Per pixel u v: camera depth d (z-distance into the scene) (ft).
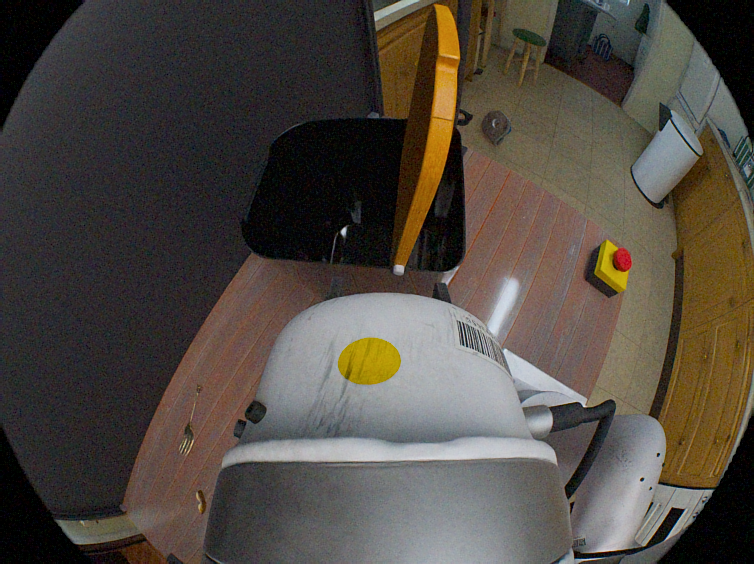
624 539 0.195
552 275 1.407
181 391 1.377
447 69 0.312
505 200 1.580
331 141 1.025
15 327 0.303
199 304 1.403
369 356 0.196
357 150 1.061
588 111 5.143
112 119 0.509
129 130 0.600
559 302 1.355
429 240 1.528
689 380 2.014
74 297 0.635
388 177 1.195
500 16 5.014
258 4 0.658
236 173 1.194
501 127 4.528
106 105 0.452
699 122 2.018
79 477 0.599
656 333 3.317
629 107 4.862
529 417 0.219
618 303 1.301
